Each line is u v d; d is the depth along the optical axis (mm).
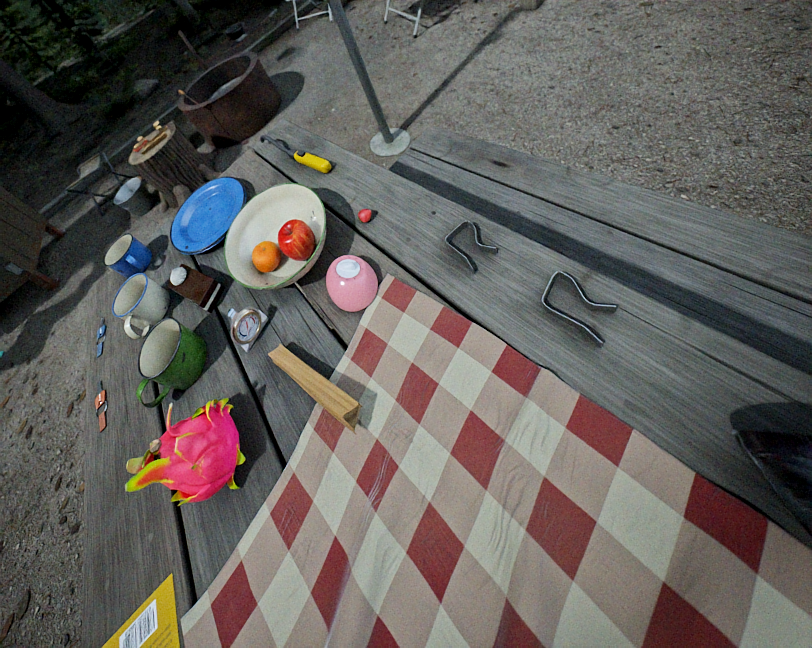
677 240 596
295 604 314
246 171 909
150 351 548
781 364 284
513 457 312
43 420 1493
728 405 282
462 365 384
